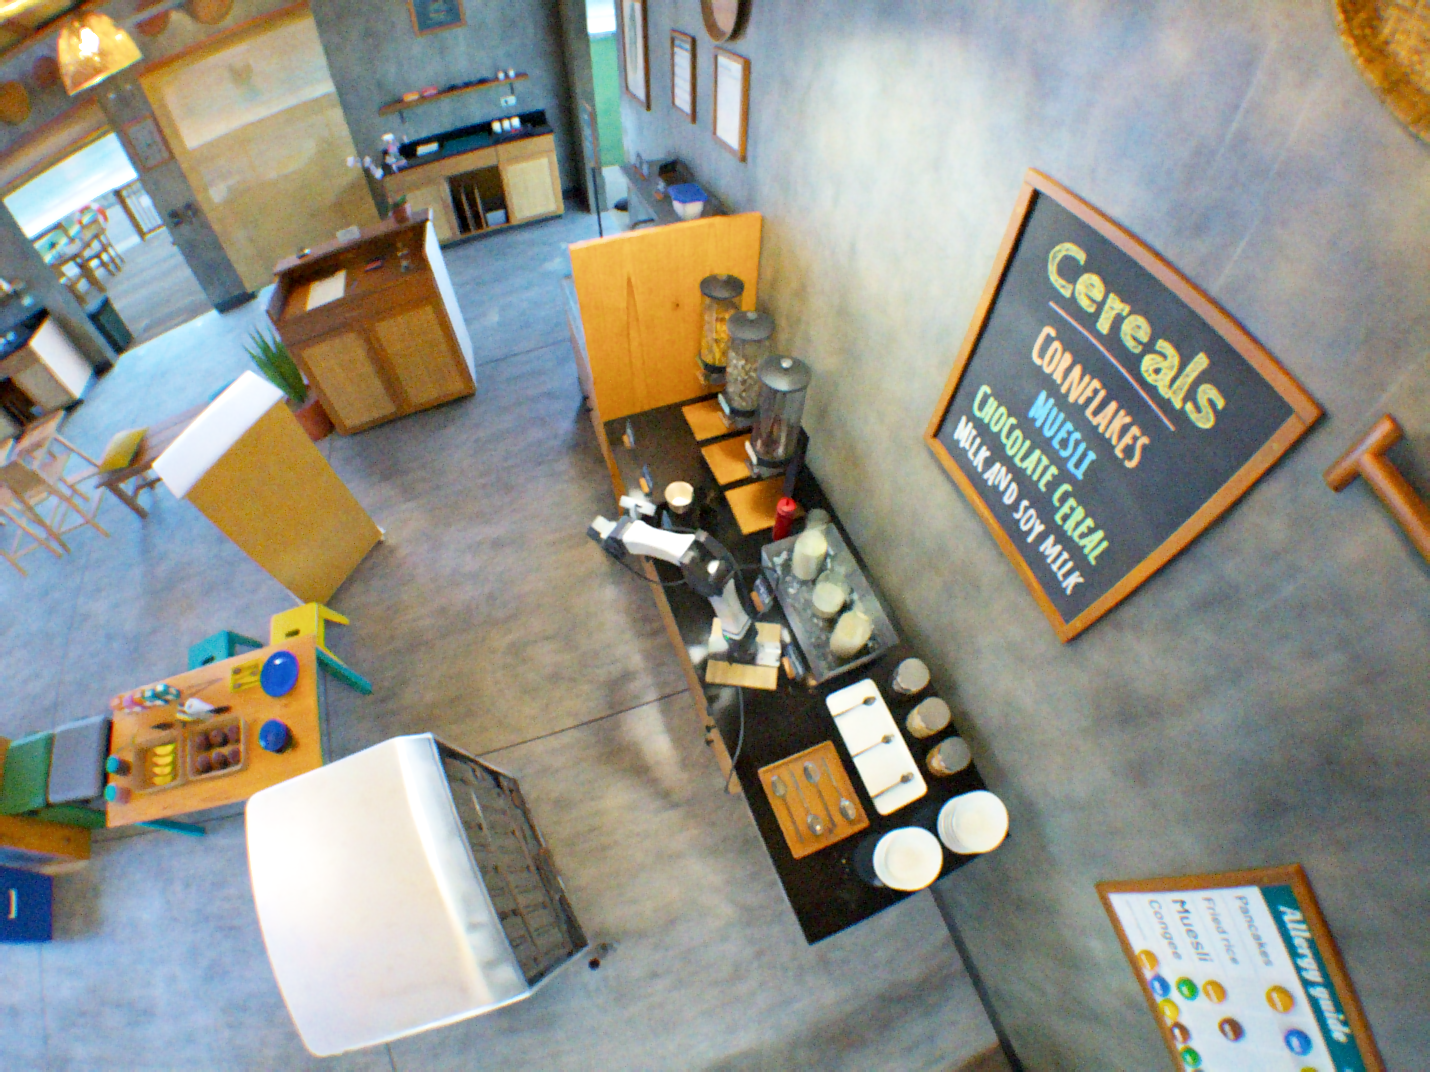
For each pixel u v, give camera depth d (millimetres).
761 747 1406
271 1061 1288
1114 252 612
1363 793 385
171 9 2056
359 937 981
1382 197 265
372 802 1175
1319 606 449
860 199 1144
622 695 2331
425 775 1263
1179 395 591
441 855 1136
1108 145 551
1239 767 585
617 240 1527
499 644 2444
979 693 1287
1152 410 641
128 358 3911
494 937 1064
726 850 1975
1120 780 848
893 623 1605
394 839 1129
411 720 2219
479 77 3673
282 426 1900
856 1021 1576
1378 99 226
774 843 1265
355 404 2938
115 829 1707
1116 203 581
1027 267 777
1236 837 587
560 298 3930
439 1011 907
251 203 3539
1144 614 748
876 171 1050
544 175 4236
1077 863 996
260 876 1024
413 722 2215
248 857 1777
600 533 1395
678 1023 1586
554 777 2122
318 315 2402
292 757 1585
